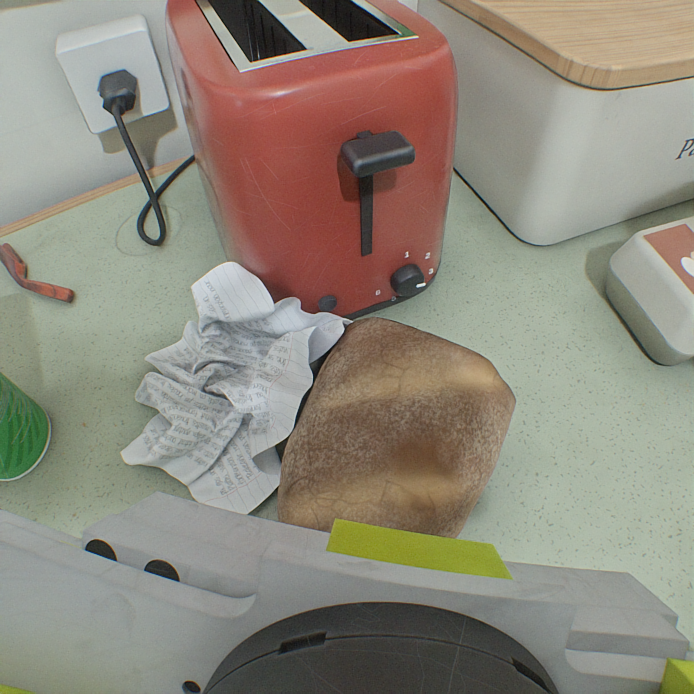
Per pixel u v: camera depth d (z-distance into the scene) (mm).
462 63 373
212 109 216
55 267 408
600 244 409
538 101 309
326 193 253
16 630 61
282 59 219
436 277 387
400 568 62
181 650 59
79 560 63
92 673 60
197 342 317
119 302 381
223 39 240
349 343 265
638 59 263
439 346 248
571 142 310
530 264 395
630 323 348
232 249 305
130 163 489
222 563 73
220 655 59
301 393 270
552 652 56
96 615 60
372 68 215
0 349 357
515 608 57
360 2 269
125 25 354
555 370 338
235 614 60
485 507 286
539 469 298
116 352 353
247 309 299
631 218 424
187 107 255
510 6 310
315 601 58
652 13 313
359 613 55
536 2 318
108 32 347
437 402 232
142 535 76
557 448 306
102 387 336
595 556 265
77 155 450
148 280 393
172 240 419
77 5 344
